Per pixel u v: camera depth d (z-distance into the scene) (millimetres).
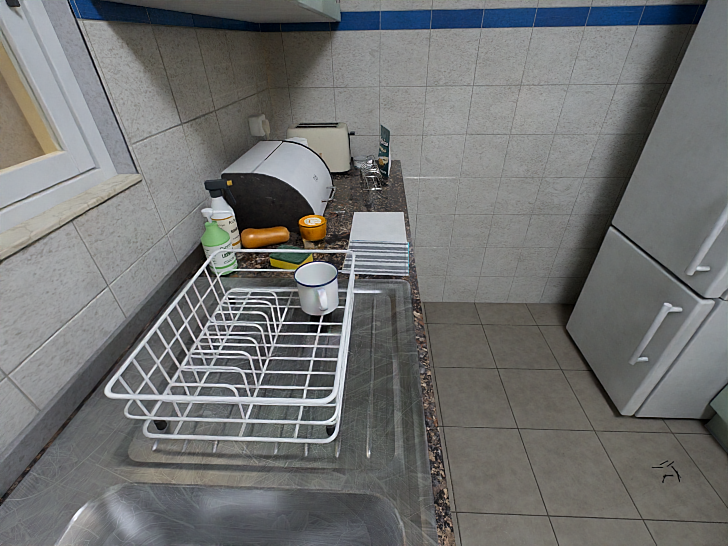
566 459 1330
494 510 1189
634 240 1369
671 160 1197
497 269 1985
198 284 811
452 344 1840
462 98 1486
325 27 1361
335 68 1440
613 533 1129
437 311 2066
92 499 431
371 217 1111
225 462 471
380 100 1503
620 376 1440
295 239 994
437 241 1895
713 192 1044
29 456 468
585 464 1313
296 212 991
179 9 770
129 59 668
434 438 491
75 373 549
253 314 728
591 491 1235
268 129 1307
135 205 688
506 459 1333
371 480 443
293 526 486
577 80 1430
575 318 1777
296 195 961
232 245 918
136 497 460
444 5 1307
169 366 605
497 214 1791
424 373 588
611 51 1369
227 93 1090
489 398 1560
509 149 1600
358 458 473
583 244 1870
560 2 1288
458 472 1295
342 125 1420
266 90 1455
